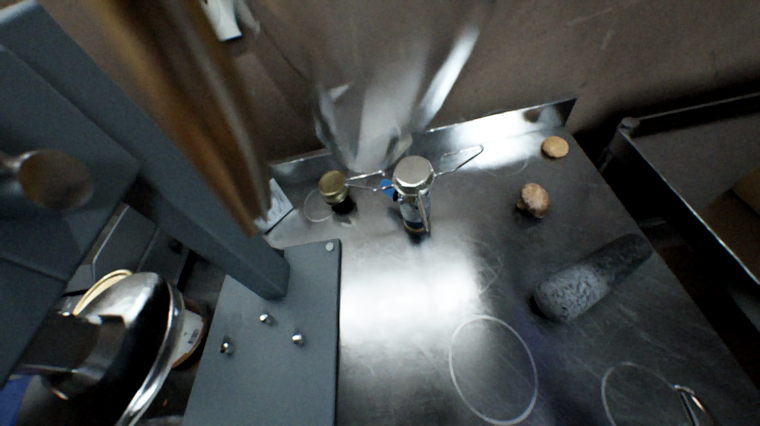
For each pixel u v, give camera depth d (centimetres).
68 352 14.3
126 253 36.4
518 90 43.8
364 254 39.7
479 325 31.1
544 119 43.9
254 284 33.8
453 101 44.7
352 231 42.5
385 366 30.9
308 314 35.2
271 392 30.9
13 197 10.5
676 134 42.7
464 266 35.3
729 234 33.2
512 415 26.0
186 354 35.4
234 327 36.5
